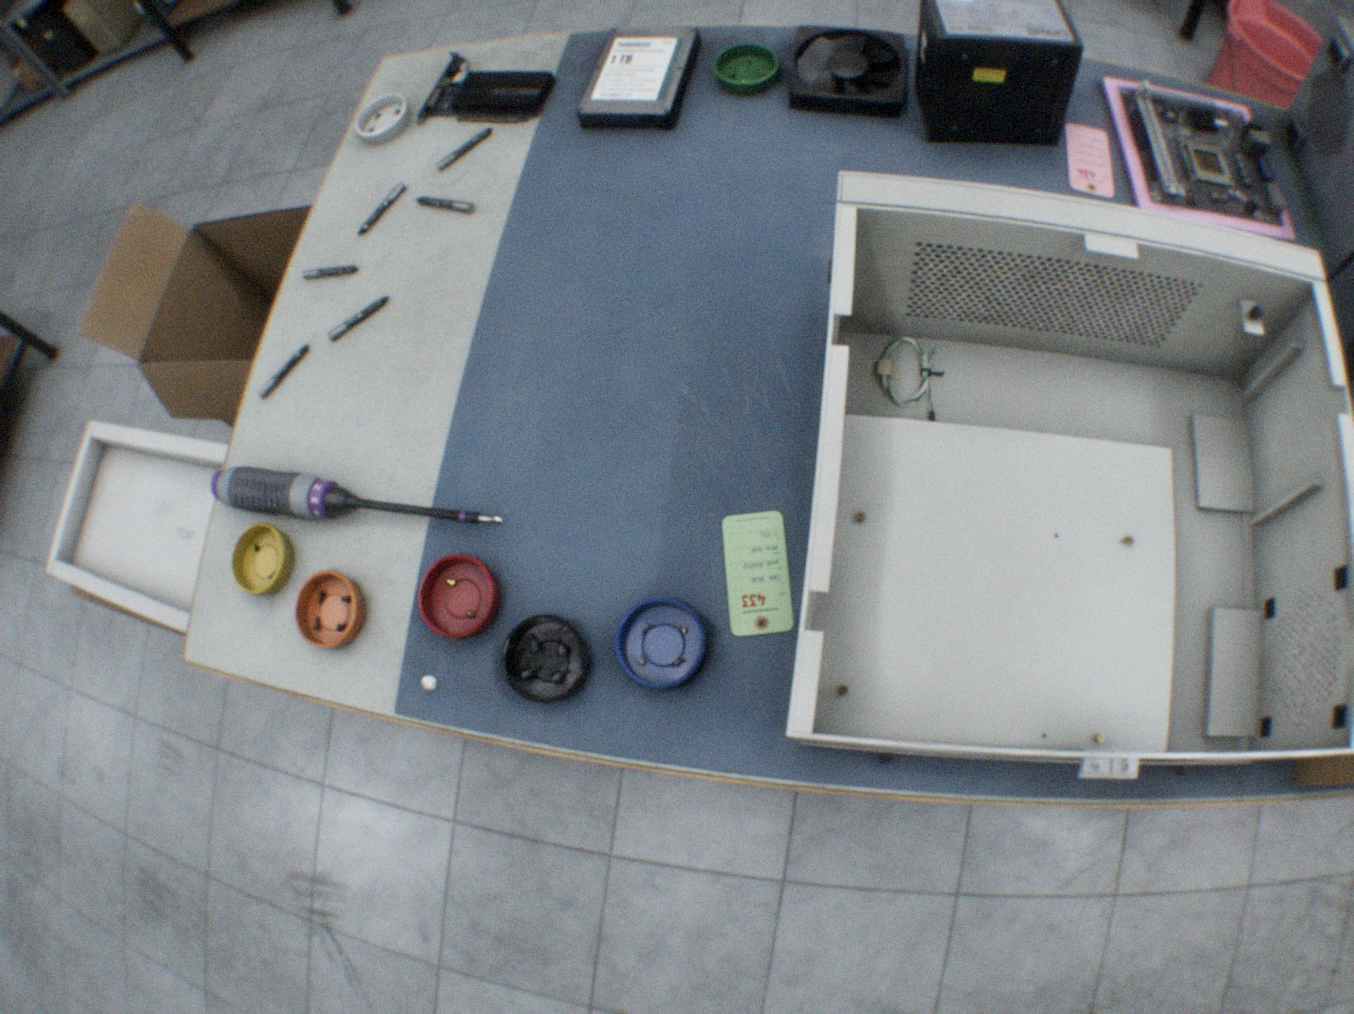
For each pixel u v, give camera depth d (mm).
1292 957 1062
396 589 695
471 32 2007
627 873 1329
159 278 1203
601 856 1344
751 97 797
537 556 683
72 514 1039
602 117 792
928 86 688
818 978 1229
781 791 1337
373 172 851
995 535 613
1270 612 540
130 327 1160
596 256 761
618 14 1933
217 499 755
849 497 638
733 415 694
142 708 1554
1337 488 450
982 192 516
